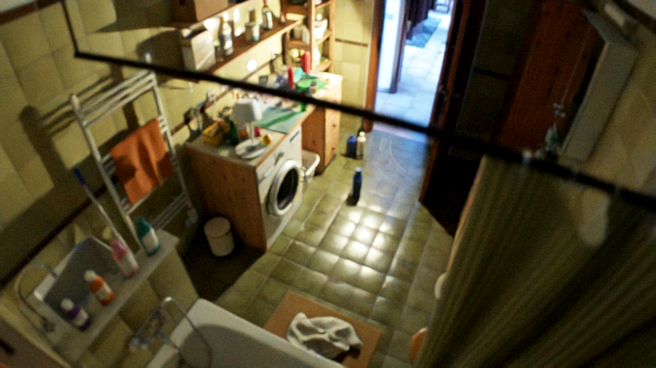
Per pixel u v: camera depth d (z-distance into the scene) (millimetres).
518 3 2554
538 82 2187
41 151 1440
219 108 2669
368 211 3184
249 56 2802
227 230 2653
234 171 2350
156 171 2054
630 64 1205
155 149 2026
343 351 2236
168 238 1571
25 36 1188
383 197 3316
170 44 2006
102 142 1778
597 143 1472
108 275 1995
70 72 1461
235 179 2401
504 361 1014
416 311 2460
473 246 722
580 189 1547
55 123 1471
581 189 1533
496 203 634
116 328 1346
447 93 2513
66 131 1544
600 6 1718
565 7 1812
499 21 2723
